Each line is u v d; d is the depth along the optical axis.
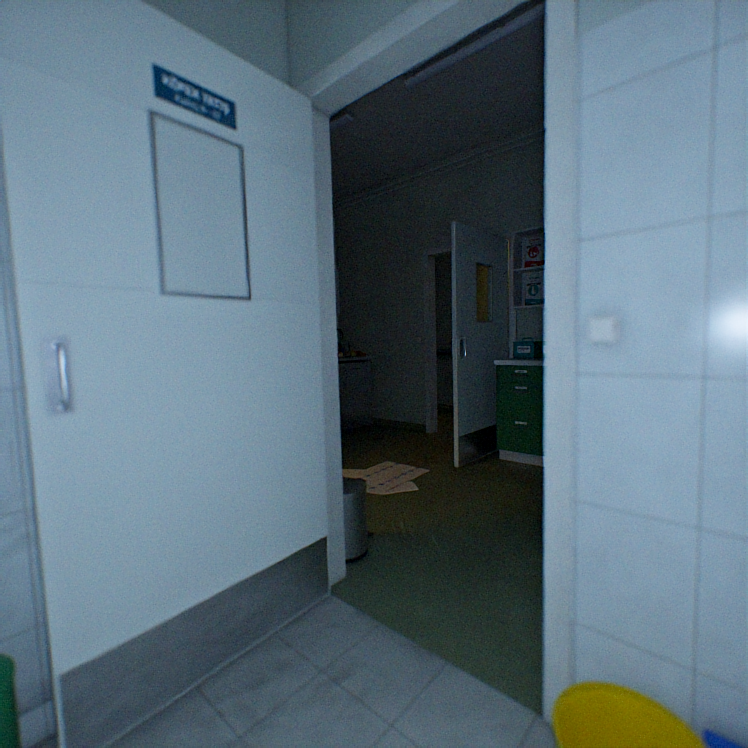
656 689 0.963
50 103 0.977
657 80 0.874
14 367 1.071
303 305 1.595
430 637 1.490
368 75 1.473
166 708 1.228
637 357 0.937
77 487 1.041
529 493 2.843
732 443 0.838
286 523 1.560
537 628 1.521
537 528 2.318
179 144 1.213
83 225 1.035
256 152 1.415
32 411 0.967
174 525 1.233
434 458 3.754
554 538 1.092
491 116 3.562
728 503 0.849
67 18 0.998
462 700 1.226
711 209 0.831
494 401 3.868
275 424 1.508
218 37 1.462
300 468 1.606
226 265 1.340
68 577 1.031
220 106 1.306
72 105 1.011
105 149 1.067
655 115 0.880
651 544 0.947
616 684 1.021
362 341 5.375
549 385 1.070
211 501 1.322
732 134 0.802
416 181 4.569
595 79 0.950
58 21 0.985
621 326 0.953
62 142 0.997
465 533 2.283
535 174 3.752
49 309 0.987
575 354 1.025
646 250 0.910
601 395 0.993
